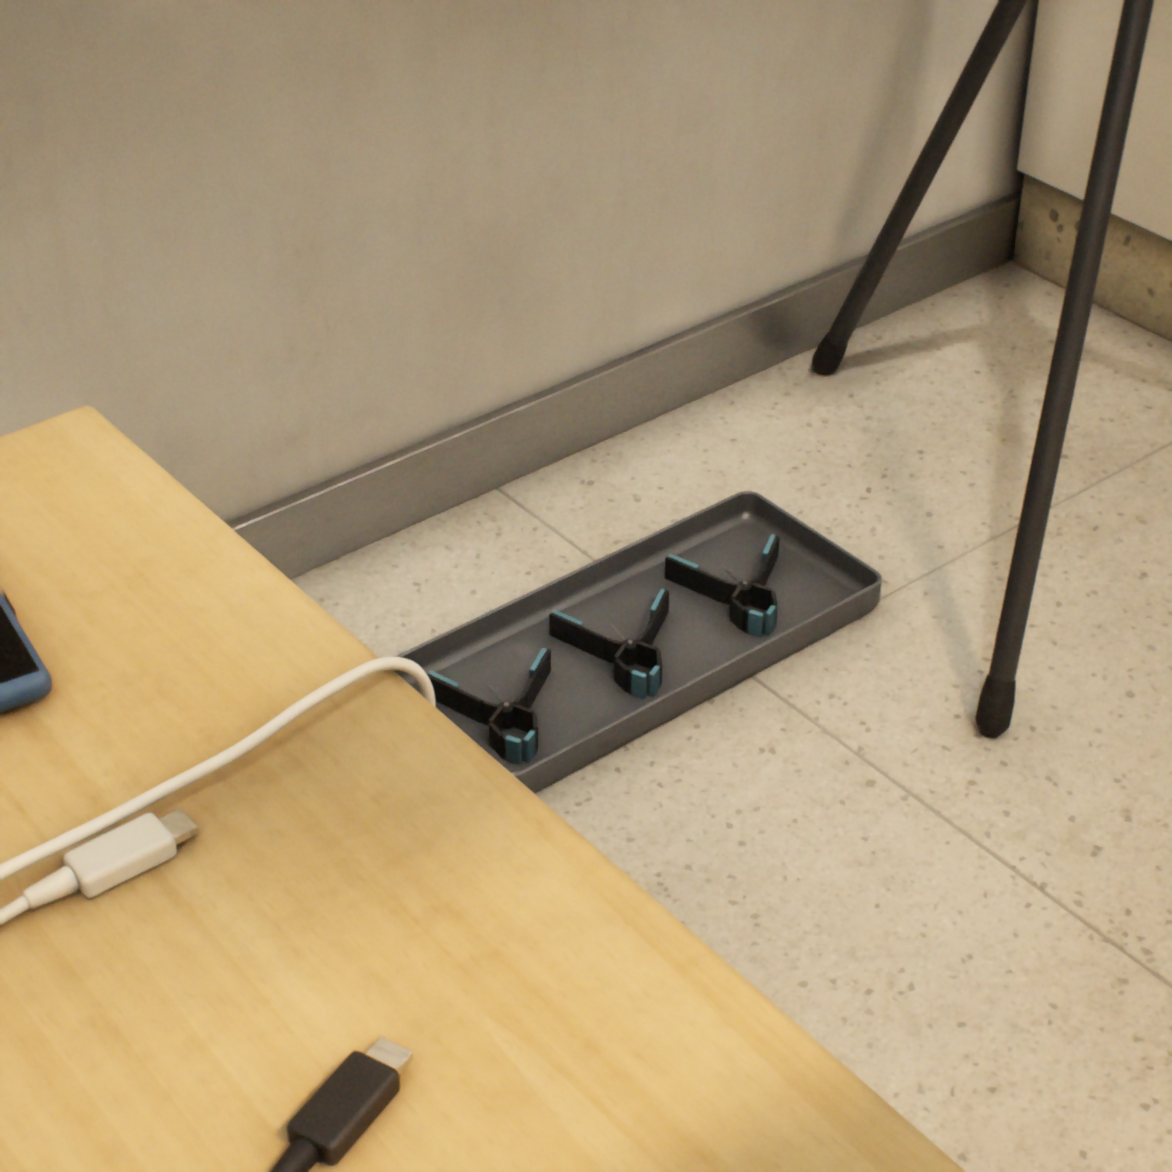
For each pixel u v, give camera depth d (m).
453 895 0.479
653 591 1.424
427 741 0.522
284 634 0.557
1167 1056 1.104
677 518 1.499
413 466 1.465
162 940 0.469
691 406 1.619
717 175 1.535
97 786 0.509
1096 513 1.502
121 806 0.491
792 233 1.619
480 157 1.382
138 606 0.567
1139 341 1.695
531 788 1.260
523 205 1.427
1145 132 1.619
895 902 1.195
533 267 1.461
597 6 1.384
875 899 1.197
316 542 1.441
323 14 1.251
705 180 1.529
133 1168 0.419
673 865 1.219
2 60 1.135
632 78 1.435
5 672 0.526
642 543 1.437
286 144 1.279
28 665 0.529
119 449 0.629
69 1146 0.424
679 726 1.318
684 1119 0.428
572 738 1.303
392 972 0.461
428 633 1.394
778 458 1.560
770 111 1.538
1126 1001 1.135
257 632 0.557
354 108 1.299
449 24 1.314
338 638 0.555
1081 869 1.215
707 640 1.381
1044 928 1.178
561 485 1.533
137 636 0.556
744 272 1.605
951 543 1.473
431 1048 0.443
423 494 1.485
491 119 1.373
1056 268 1.762
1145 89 1.604
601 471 1.548
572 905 0.477
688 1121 0.428
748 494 1.482
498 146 1.388
